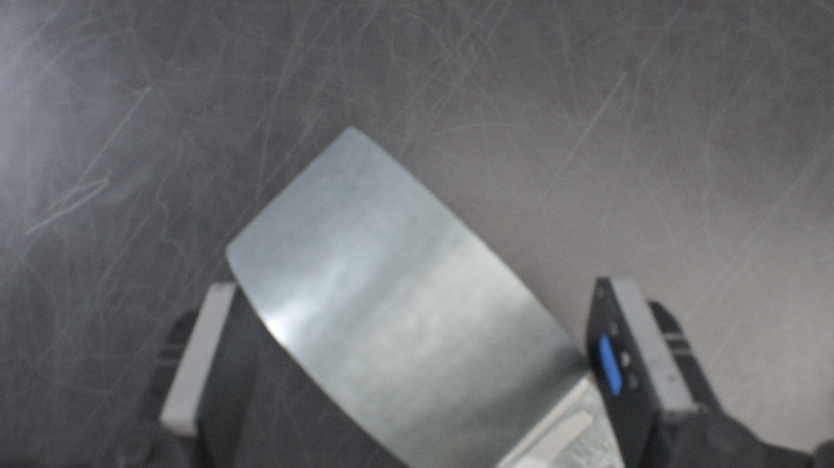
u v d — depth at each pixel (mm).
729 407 193
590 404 193
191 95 200
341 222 122
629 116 198
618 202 197
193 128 199
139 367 195
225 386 115
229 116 199
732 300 195
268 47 200
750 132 198
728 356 194
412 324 115
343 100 199
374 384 114
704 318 195
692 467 93
